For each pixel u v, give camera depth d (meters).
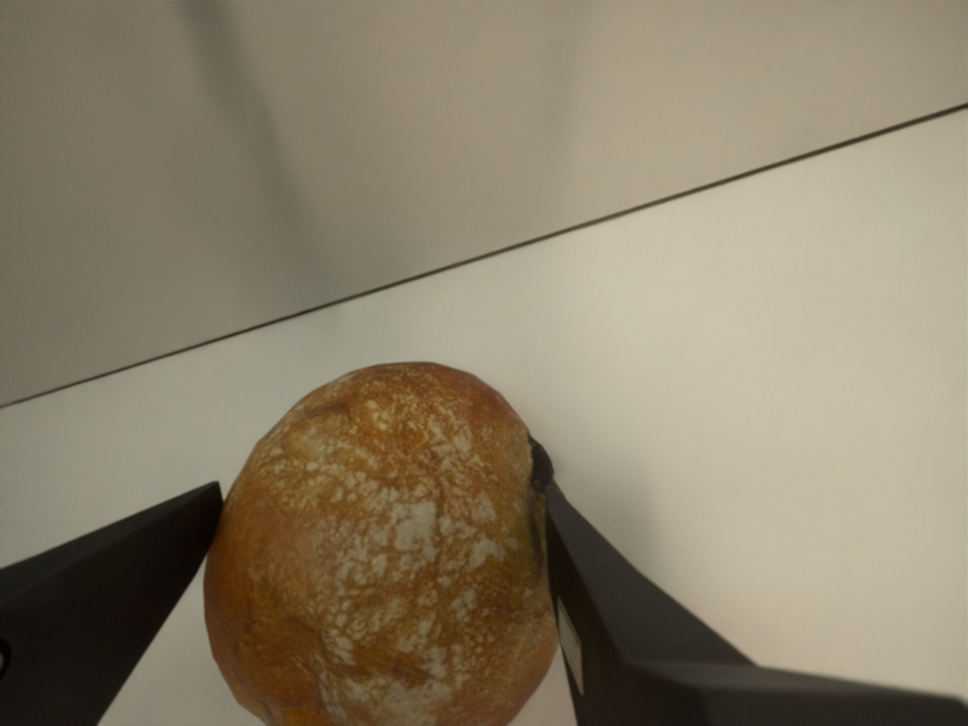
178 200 0.141
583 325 0.159
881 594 0.112
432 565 0.098
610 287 0.159
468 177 0.143
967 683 0.103
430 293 0.186
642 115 0.128
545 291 0.168
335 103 0.116
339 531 0.099
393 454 0.107
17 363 0.228
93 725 0.091
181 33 0.098
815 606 0.116
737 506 0.128
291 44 0.102
